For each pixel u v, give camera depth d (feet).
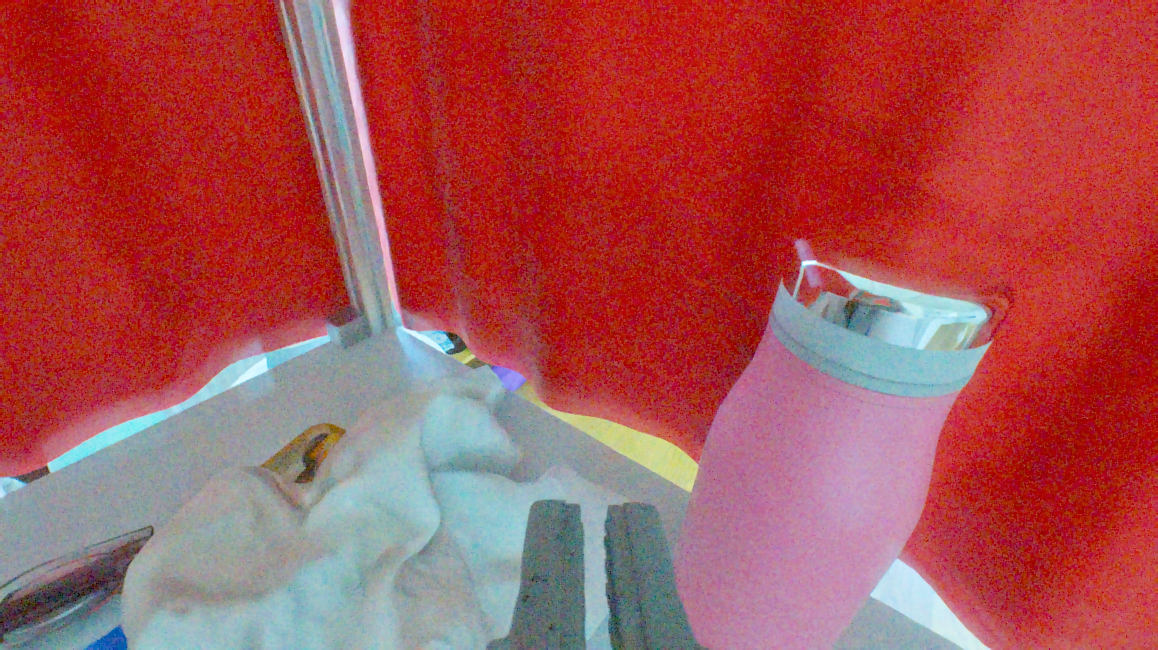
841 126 0.640
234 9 1.056
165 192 1.118
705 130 0.785
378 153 1.262
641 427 1.175
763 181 0.752
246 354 1.405
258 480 0.781
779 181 0.728
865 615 0.818
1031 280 0.604
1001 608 0.745
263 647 0.535
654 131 0.830
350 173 1.297
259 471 0.811
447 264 1.416
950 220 0.601
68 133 0.923
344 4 1.105
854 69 0.606
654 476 1.066
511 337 1.323
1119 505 0.594
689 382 1.037
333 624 0.596
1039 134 0.535
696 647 0.215
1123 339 0.570
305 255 1.376
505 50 0.930
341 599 0.618
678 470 4.373
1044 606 0.695
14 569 0.855
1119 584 0.628
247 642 0.521
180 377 1.221
